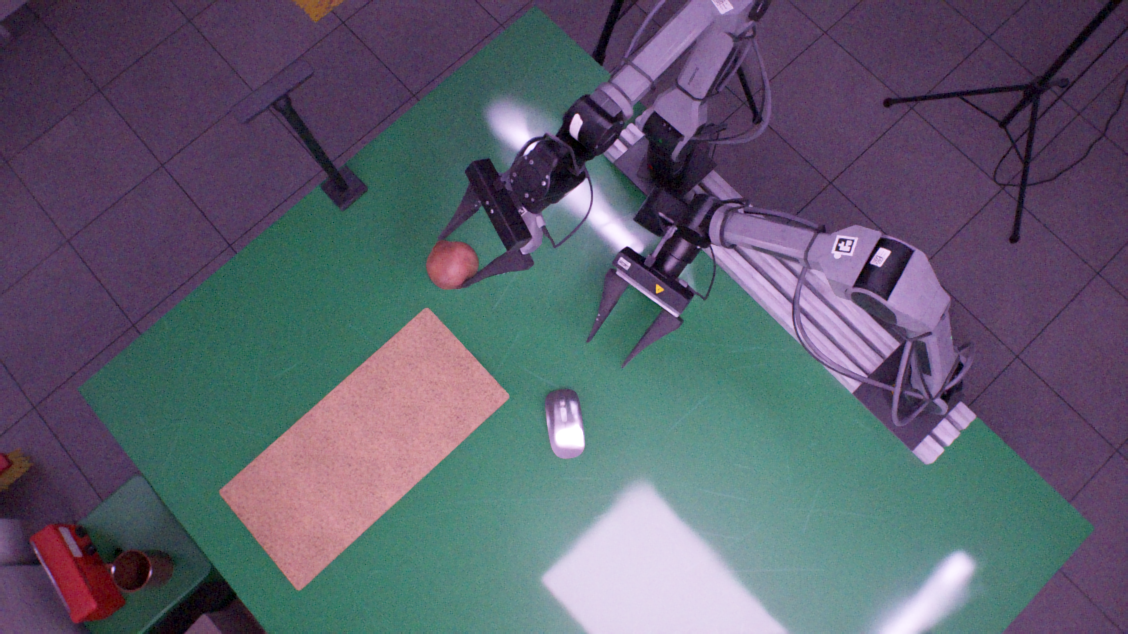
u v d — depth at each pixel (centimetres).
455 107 158.2
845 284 105.3
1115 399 228.8
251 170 253.5
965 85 253.5
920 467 139.3
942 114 251.3
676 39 109.8
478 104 158.2
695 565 136.5
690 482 139.8
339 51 262.7
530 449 142.0
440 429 142.9
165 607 178.4
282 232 153.0
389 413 143.9
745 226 117.1
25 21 266.8
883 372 139.8
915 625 133.2
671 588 135.8
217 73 262.1
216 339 148.4
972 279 238.4
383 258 151.2
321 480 141.4
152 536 182.1
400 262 150.9
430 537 138.9
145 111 259.6
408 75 259.8
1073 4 259.3
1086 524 136.2
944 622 133.2
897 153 248.6
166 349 148.2
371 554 138.5
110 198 252.6
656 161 143.3
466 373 145.2
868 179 246.8
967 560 135.4
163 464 143.2
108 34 266.9
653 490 139.7
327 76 260.6
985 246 240.7
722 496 139.1
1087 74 253.3
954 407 138.0
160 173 254.2
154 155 255.7
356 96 258.6
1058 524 136.3
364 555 138.5
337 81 260.1
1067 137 248.3
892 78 254.7
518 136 156.3
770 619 134.1
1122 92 251.5
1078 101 251.1
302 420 144.0
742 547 137.0
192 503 141.4
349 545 138.9
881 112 252.0
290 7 267.2
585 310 147.7
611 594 135.8
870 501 138.2
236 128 257.1
